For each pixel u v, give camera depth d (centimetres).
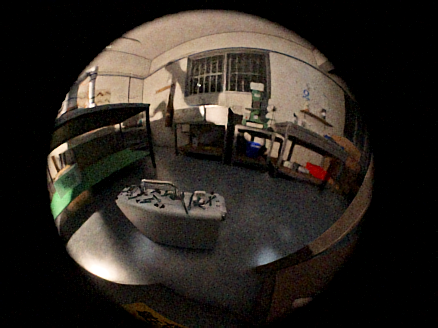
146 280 16.3
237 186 92.3
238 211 64.3
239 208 66.9
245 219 57.5
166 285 17.6
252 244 40.4
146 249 32.0
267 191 85.0
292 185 94.1
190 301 11.4
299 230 40.2
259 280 20.2
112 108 38.1
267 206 67.0
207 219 21.0
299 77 52.5
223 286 20.3
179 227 23.9
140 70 99.3
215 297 15.1
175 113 124.3
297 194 77.5
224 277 24.7
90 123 36.9
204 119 117.3
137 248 30.4
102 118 47.7
